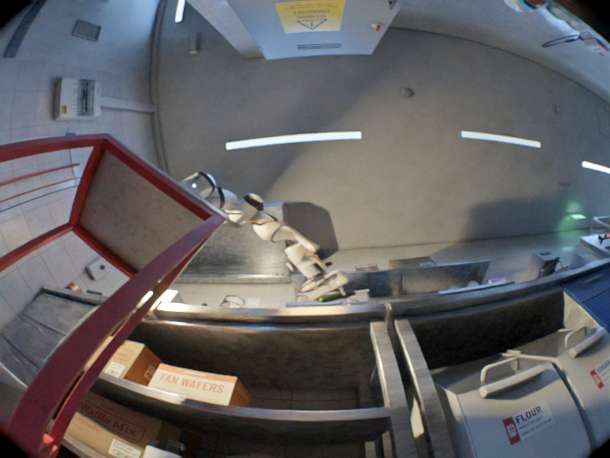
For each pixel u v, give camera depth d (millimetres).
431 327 680
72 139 305
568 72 1059
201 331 724
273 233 1102
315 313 658
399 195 2217
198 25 1379
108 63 1011
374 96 1790
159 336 773
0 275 481
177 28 1368
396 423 300
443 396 363
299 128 1964
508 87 1548
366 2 438
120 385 368
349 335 696
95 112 1060
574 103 1395
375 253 2355
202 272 2155
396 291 1612
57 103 713
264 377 870
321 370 815
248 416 344
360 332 688
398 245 2468
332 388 910
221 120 1931
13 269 583
